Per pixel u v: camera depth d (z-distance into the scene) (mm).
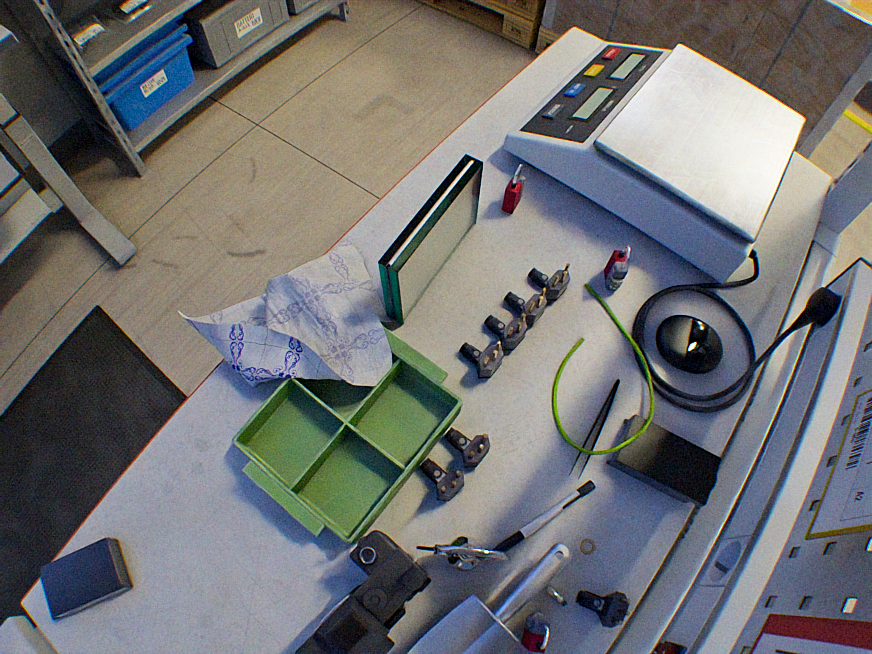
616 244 653
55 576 449
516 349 592
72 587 446
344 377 541
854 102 2167
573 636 471
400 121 1936
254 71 2064
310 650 397
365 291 606
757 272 611
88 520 498
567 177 657
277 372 530
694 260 619
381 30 2180
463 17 2203
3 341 1538
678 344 573
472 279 627
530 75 780
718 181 571
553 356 589
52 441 1399
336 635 384
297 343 533
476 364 575
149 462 529
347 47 2127
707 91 638
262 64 2083
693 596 389
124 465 1384
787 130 618
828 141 2019
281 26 1989
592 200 661
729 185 569
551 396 571
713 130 606
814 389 415
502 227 658
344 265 610
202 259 1675
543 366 584
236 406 558
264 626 467
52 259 1674
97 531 494
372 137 1899
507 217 665
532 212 669
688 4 1534
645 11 1664
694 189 563
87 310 1592
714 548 414
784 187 709
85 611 458
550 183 689
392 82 2029
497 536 510
